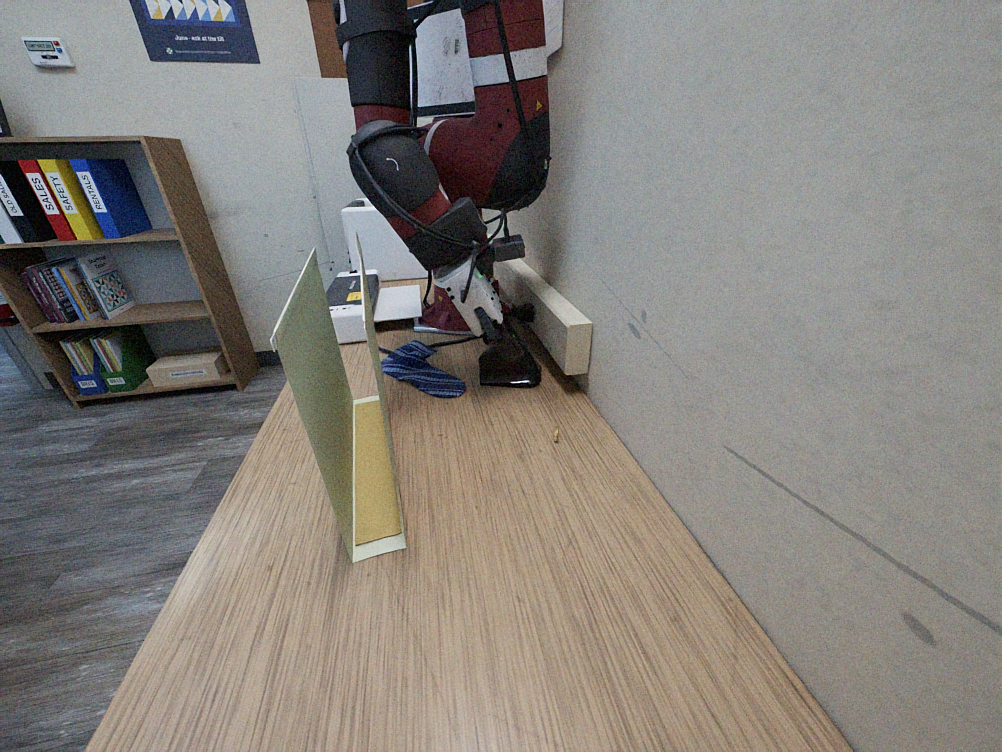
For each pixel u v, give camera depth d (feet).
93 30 4.956
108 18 4.936
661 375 1.361
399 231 1.651
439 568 1.183
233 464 5.044
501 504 1.399
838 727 0.844
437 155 2.022
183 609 1.081
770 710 0.866
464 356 2.456
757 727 0.840
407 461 1.606
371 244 3.796
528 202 2.064
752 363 0.967
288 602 1.096
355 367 2.345
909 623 0.688
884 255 0.664
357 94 1.773
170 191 5.275
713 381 1.110
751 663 0.948
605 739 0.827
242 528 1.321
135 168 5.660
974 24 0.527
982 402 0.563
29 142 4.666
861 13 0.654
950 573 0.622
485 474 1.534
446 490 1.462
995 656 0.579
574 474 1.527
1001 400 0.544
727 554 1.133
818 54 0.730
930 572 0.649
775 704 0.875
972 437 0.578
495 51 1.609
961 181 0.559
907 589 0.685
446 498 1.428
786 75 0.796
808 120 0.763
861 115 0.673
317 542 1.269
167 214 5.998
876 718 0.762
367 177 1.443
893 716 0.730
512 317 3.049
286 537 1.287
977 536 0.585
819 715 0.856
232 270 6.579
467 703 0.886
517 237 1.801
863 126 0.672
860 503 0.749
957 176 0.562
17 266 5.472
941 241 0.588
